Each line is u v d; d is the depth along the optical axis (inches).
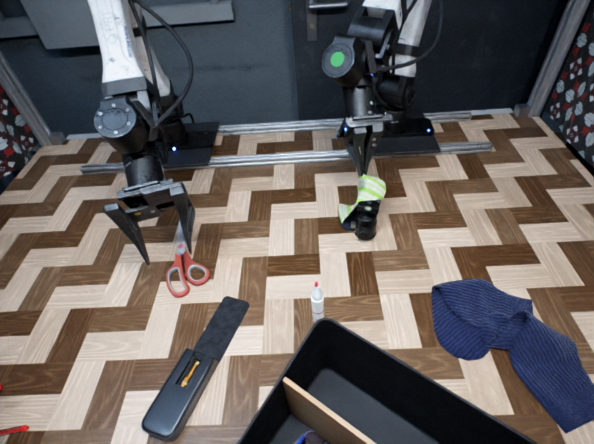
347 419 19.47
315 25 53.42
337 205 31.24
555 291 24.26
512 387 20.25
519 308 23.33
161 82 31.19
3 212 33.18
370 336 22.82
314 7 49.66
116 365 22.48
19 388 21.84
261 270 26.89
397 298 24.59
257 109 70.74
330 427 16.54
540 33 55.73
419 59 25.79
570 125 35.18
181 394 20.16
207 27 60.09
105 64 23.14
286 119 72.51
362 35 25.09
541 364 20.79
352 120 24.57
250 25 60.14
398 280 25.59
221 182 34.35
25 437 19.93
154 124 22.53
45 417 20.60
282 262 27.30
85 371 22.33
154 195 21.64
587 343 21.71
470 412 14.84
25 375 22.37
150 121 22.33
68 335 24.11
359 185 28.49
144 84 23.48
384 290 25.09
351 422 19.36
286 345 22.73
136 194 21.36
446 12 53.12
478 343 21.90
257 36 61.38
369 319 23.63
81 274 27.63
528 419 19.11
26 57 62.24
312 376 20.54
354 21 25.35
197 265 27.01
